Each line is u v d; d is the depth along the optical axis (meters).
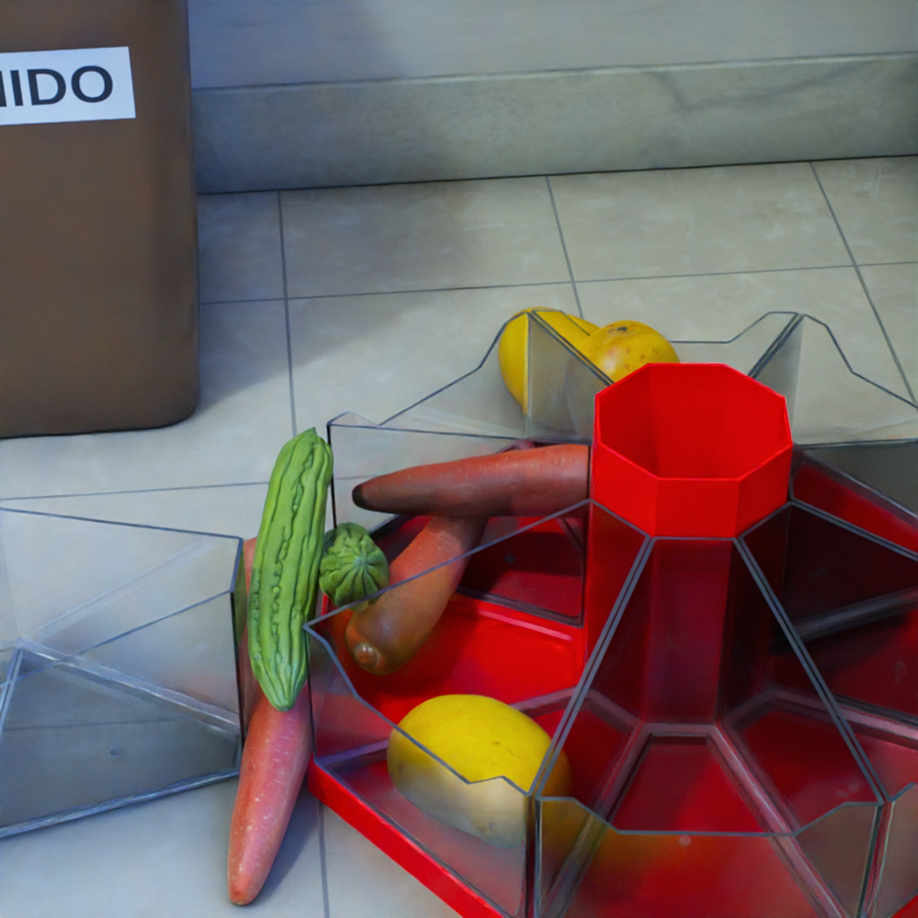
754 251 1.560
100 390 1.376
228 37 1.558
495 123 1.610
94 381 1.371
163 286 1.333
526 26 1.574
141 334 1.351
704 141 1.636
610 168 1.642
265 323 1.495
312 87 1.579
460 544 1.222
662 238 1.574
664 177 1.640
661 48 1.595
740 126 1.630
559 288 1.525
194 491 1.354
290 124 1.595
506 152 1.626
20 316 1.334
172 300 1.344
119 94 1.243
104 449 1.388
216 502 1.346
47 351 1.353
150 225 1.302
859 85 1.618
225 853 1.124
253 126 1.593
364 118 1.598
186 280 1.346
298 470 1.184
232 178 1.618
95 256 1.312
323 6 1.550
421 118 1.602
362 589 1.079
